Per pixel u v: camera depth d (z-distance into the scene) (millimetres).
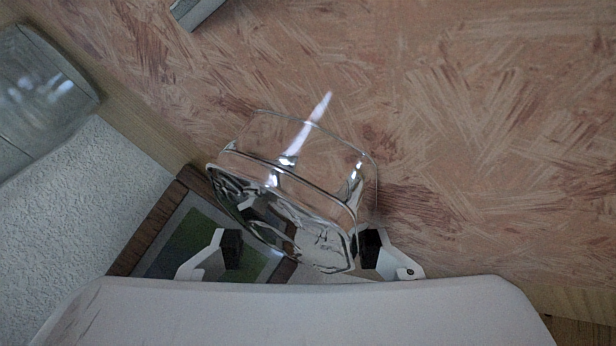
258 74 111
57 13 148
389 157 114
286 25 85
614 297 112
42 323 257
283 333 97
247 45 100
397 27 69
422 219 141
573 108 61
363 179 115
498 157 86
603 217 81
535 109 67
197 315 101
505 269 140
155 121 217
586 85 56
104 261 300
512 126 74
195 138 201
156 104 186
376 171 124
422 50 71
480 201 107
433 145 97
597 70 52
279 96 117
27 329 249
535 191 88
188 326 97
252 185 108
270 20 86
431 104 83
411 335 96
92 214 299
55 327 88
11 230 252
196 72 131
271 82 112
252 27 92
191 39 112
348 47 82
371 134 109
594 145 65
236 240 152
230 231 158
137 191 331
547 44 54
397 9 65
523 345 90
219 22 97
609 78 52
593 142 65
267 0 80
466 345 92
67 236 282
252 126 123
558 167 76
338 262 136
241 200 123
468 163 95
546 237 104
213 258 144
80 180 296
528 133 73
